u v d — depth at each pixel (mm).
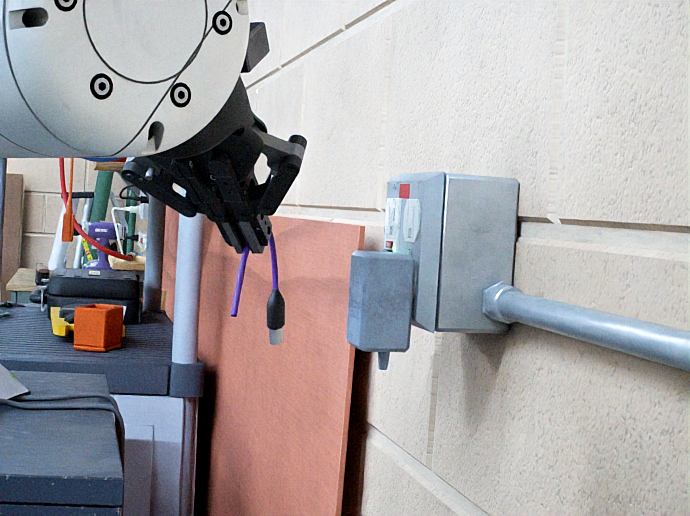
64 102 357
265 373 1472
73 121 361
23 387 1424
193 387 1853
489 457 761
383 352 741
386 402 1016
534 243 706
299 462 1228
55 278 2331
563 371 653
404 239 755
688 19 525
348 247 1079
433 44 927
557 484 650
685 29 528
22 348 1900
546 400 674
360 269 728
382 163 1078
